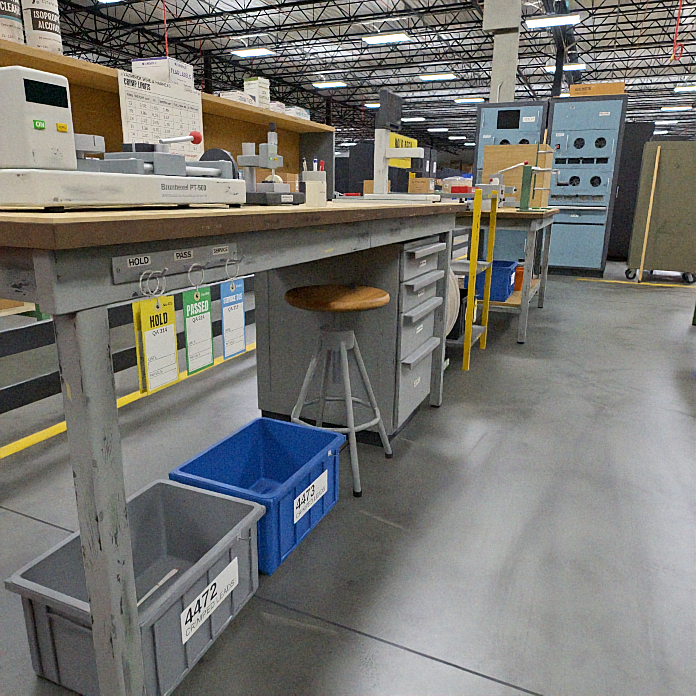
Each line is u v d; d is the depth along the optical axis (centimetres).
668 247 597.9
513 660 109.4
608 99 588.9
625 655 111.0
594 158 607.8
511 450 200.0
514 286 393.3
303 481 140.5
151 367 70.7
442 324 228.8
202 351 80.8
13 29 110.3
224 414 228.7
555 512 161.0
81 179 68.8
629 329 387.4
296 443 165.7
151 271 70.2
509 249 665.1
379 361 191.9
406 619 119.6
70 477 176.7
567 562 139.0
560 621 119.6
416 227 176.8
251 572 121.8
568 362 307.7
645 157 587.4
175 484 130.4
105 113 146.3
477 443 205.2
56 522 152.7
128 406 235.7
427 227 188.2
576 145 612.9
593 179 611.4
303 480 140.5
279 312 204.1
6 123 63.2
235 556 115.3
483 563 138.2
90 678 96.8
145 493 127.7
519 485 175.8
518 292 387.3
